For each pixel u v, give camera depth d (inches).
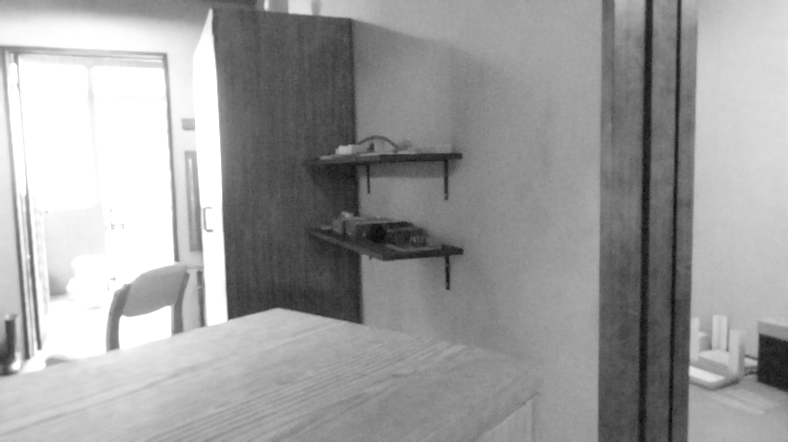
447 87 62.87
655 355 42.60
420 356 29.17
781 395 118.99
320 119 89.69
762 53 129.78
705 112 143.89
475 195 58.65
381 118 81.24
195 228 164.11
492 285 56.61
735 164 137.26
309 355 29.74
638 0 40.10
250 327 35.41
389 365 27.93
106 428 21.66
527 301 51.36
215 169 89.70
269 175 87.41
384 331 33.85
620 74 40.00
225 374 27.20
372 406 23.12
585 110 43.19
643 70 40.74
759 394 119.77
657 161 41.26
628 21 39.92
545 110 47.55
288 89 87.50
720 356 136.38
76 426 21.90
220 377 26.82
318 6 107.27
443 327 66.96
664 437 44.19
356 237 70.84
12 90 150.42
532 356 51.12
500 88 53.43
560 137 46.00
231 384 25.89
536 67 48.33
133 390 25.44
